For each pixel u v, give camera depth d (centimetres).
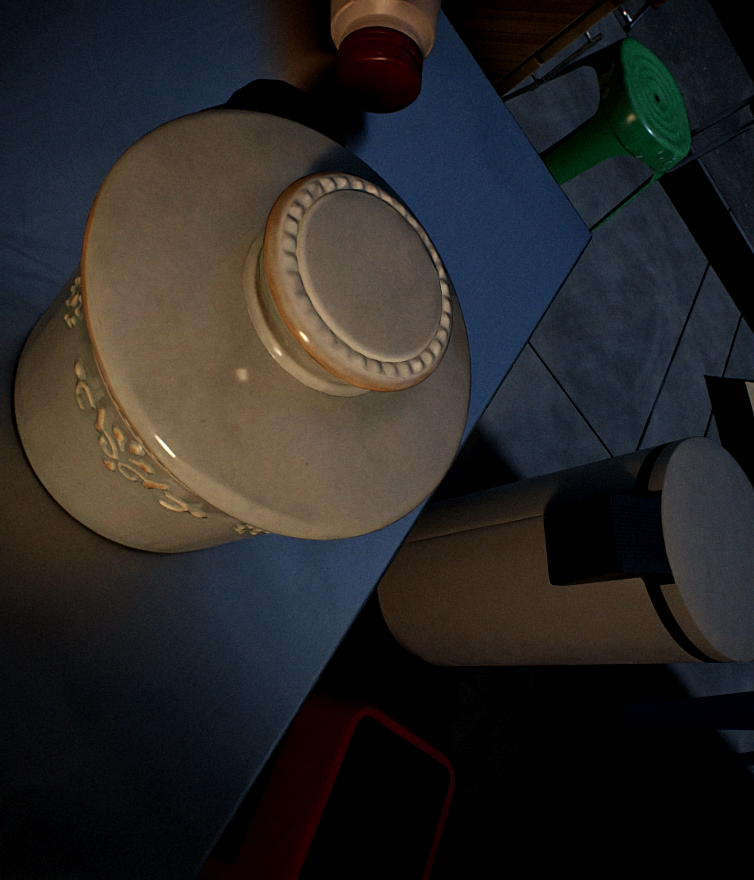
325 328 14.5
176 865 20.3
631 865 157.6
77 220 23.5
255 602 23.9
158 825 20.3
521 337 37.4
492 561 110.6
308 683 24.4
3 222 21.9
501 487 122.6
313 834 89.7
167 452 14.1
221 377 14.8
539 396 181.2
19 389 20.2
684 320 245.5
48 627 19.8
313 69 32.6
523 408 175.8
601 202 229.5
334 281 14.9
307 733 99.6
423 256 16.9
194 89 28.0
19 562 19.8
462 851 130.1
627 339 217.2
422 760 103.0
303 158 18.0
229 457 14.6
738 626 93.4
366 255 15.7
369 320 15.2
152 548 21.5
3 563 19.5
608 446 195.3
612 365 207.7
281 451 15.3
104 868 19.1
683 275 254.4
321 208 15.2
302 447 15.7
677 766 177.5
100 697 20.2
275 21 31.9
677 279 250.4
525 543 106.5
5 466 20.2
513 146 41.8
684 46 317.3
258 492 14.9
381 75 31.0
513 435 170.6
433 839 100.8
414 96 32.4
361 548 27.3
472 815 133.7
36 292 22.0
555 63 234.4
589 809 154.0
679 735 181.4
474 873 131.1
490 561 110.9
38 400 18.7
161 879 20.0
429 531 125.3
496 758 141.0
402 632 128.0
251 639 23.5
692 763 181.8
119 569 21.4
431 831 100.8
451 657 125.1
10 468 20.2
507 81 112.3
